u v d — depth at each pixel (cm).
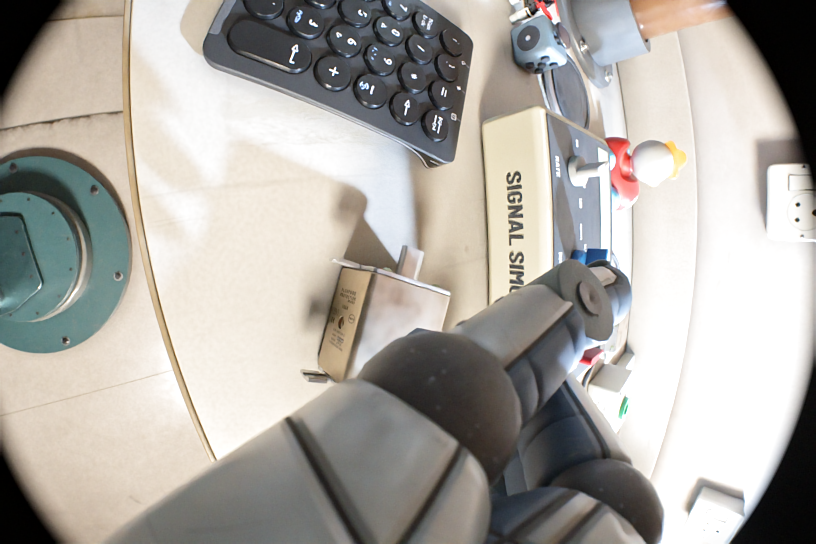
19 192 44.3
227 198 10.8
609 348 32.1
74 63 54.2
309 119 12.2
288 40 10.2
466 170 17.9
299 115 12.0
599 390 33.5
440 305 13.5
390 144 14.7
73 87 55.5
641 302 42.2
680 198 34.3
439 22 14.0
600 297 5.1
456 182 17.5
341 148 13.2
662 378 40.3
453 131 15.0
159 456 77.8
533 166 15.1
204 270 10.5
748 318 29.6
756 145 25.0
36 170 51.0
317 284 13.3
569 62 24.6
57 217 50.5
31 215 46.6
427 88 13.9
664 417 40.2
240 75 9.8
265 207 11.6
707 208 32.6
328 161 13.0
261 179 11.4
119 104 64.2
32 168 50.2
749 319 29.5
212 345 10.9
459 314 18.7
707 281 34.3
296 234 12.5
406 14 12.7
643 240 40.3
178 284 10.0
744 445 29.8
